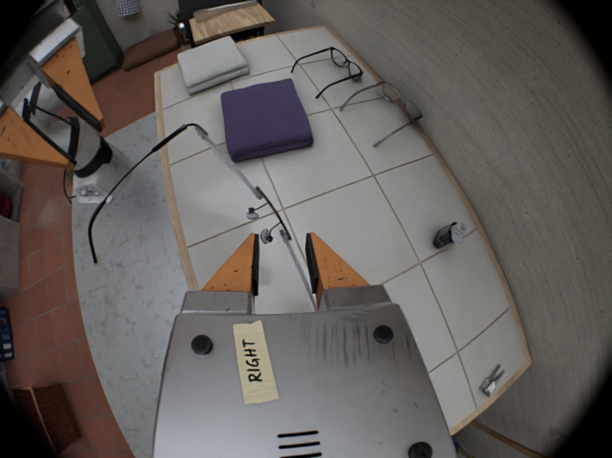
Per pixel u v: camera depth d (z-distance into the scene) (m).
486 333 0.378
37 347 0.890
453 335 0.379
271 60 0.589
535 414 0.325
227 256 0.417
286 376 0.054
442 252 0.430
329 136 0.504
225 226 0.434
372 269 0.417
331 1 0.583
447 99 0.416
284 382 0.053
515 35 0.206
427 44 0.384
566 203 0.242
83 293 0.463
